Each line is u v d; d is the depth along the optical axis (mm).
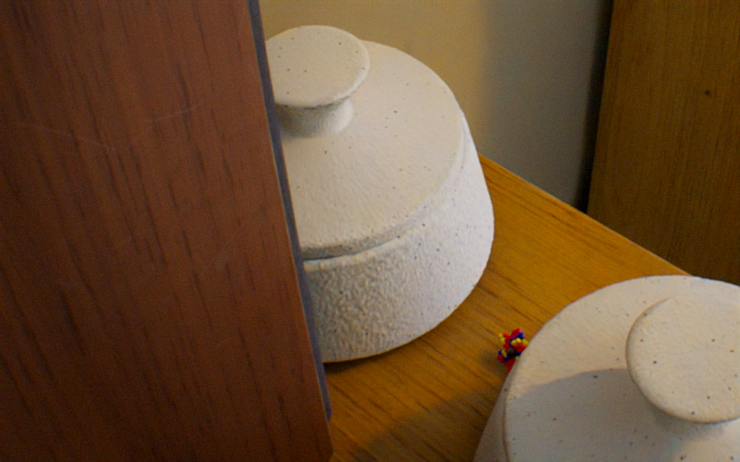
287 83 366
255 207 253
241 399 276
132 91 192
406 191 376
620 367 317
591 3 837
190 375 246
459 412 381
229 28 218
